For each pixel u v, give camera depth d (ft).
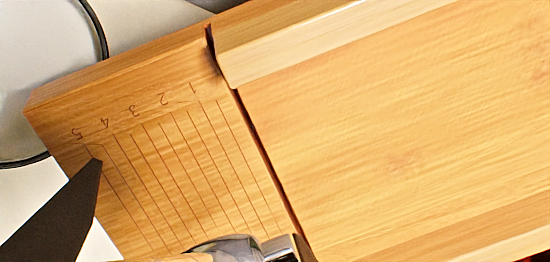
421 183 0.744
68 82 0.656
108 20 1.341
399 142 0.711
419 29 0.643
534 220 0.740
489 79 0.683
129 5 1.351
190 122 0.666
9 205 1.296
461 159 0.733
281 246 0.298
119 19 1.346
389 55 0.654
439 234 0.776
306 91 0.664
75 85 0.641
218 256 0.291
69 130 0.653
